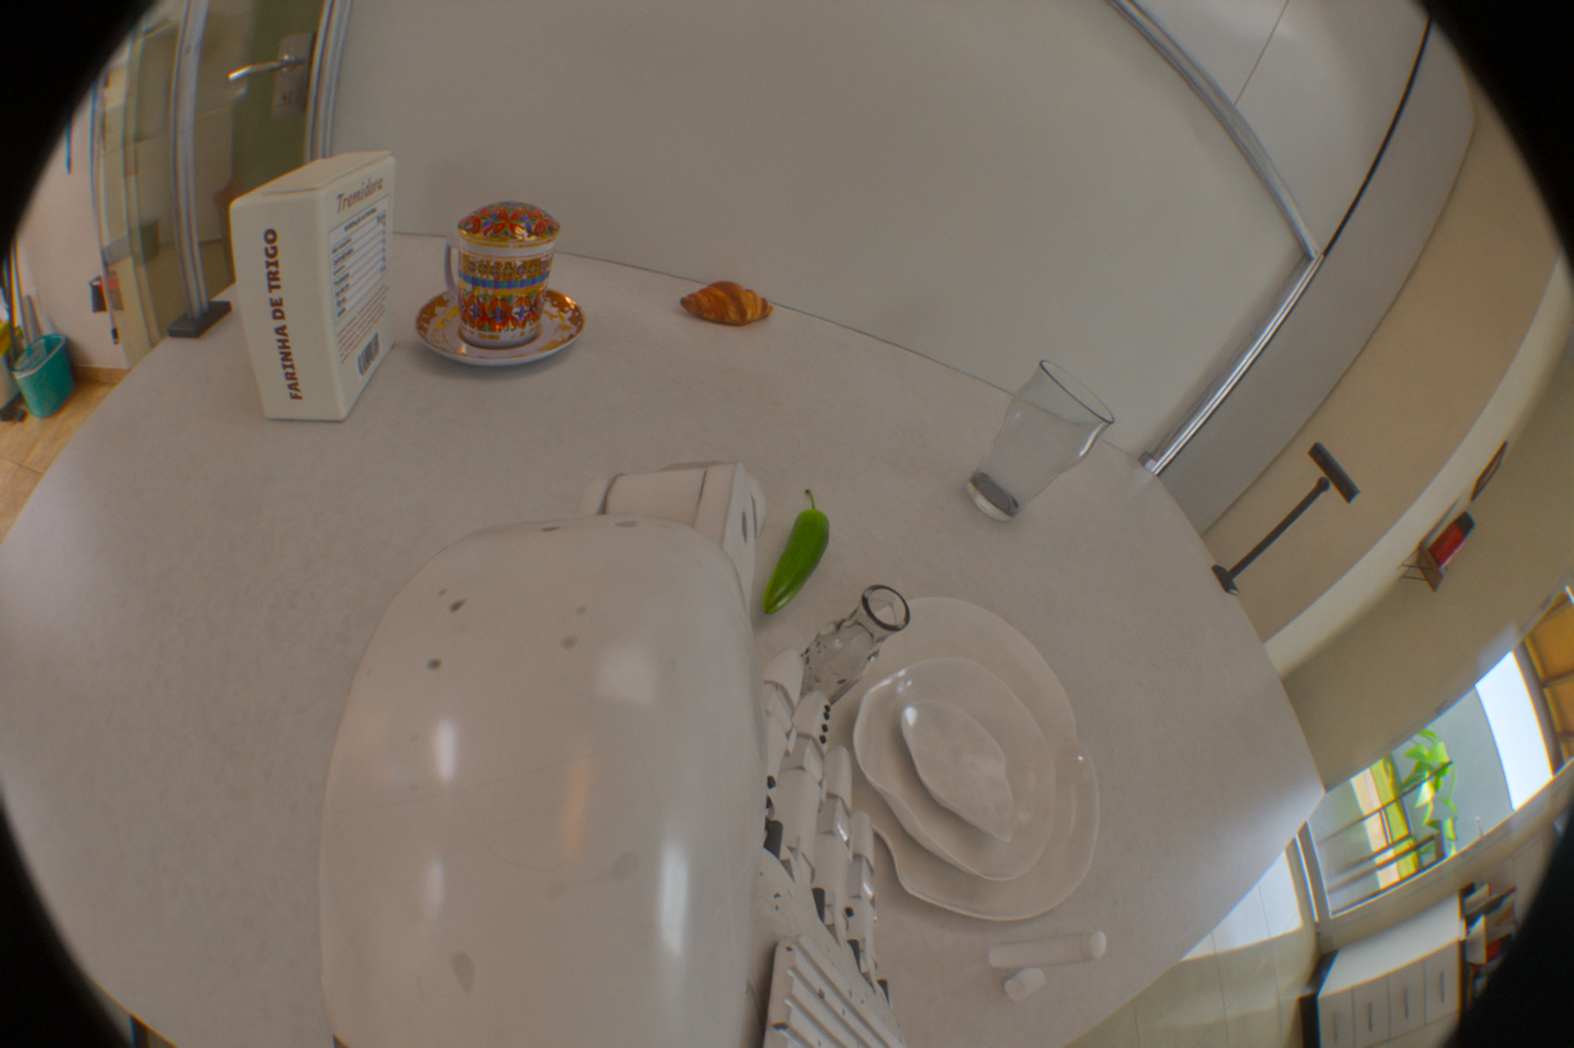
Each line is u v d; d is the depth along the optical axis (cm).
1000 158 48.5
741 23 35.0
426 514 24.5
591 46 34.4
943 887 21.1
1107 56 34.8
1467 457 46.5
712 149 46.9
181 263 17.3
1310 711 155.4
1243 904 103.3
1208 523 124.6
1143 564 57.1
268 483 20.2
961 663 30.0
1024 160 48.5
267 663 15.0
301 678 15.7
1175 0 26.3
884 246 58.5
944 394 64.4
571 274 50.4
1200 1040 62.6
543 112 39.4
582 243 53.6
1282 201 42.7
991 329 68.9
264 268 15.3
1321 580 86.4
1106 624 43.5
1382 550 74.6
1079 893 23.0
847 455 44.4
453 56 30.3
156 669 10.6
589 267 53.2
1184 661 45.9
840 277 61.7
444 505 25.4
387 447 26.0
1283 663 138.4
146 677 9.9
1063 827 25.9
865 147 48.0
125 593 10.7
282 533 19.1
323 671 16.6
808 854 9.1
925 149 48.1
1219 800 32.9
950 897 20.8
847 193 52.7
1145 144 43.8
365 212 20.2
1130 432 86.7
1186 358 72.6
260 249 14.4
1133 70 35.4
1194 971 81.7
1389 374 63.2
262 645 15.3
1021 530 48.2
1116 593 48.5
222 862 8.4
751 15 34.3
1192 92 35.3
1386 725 108.5
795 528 32.4
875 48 38.0
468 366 33.9
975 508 47.2
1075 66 36.9
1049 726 31.2
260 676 14.5
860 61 39.3
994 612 37.8
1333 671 147.5
